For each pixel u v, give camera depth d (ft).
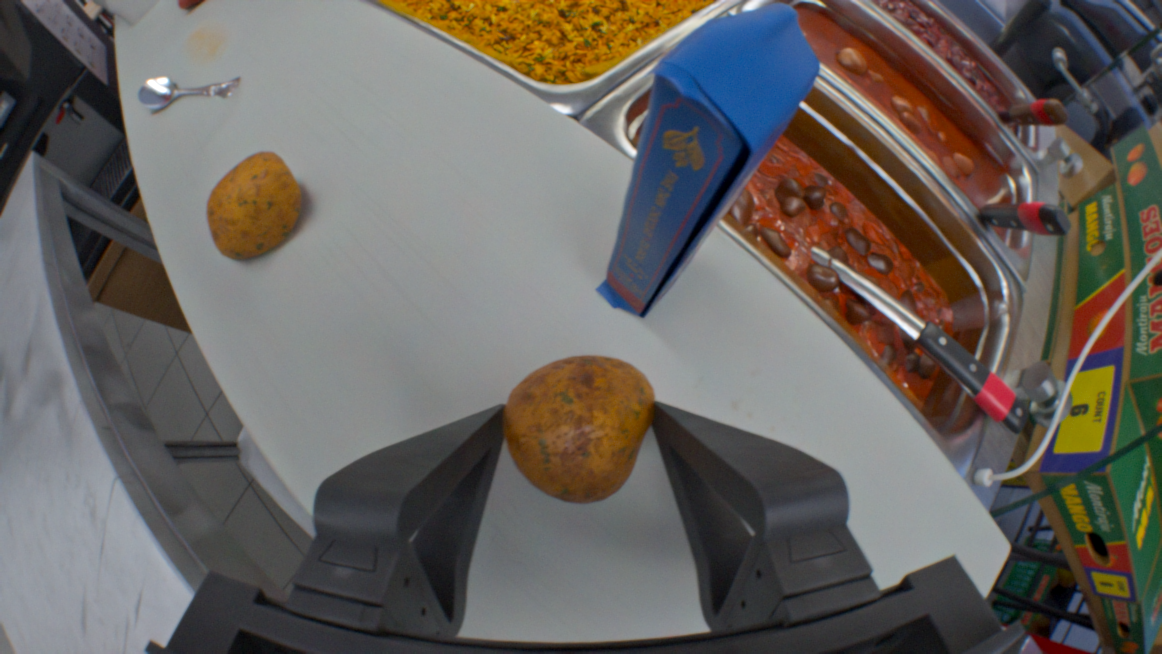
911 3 1.029
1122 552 0.398
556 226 0.559
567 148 0.588
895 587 0.179
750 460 0.272
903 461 0.498
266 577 0.483
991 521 0.473
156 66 0.684
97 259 1.428
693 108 0.199
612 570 0.467
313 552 0.200
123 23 0.822
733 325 0.536
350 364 0.512
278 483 2.446
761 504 0.222
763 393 0.518
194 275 0.535
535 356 0.521
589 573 0.465
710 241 0.561
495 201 0.566
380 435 0.494
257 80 0.633
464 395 0.509
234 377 0.501
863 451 0.502
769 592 0.200
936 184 0.724
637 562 0.469
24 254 0.425
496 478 0.488
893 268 0.876
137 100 0.652
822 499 0.219
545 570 0.465
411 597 0.217
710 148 0.209
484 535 0.472
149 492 0.404
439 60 0.629
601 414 0.394
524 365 0.519
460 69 0.624
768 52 0.184
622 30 0.850
